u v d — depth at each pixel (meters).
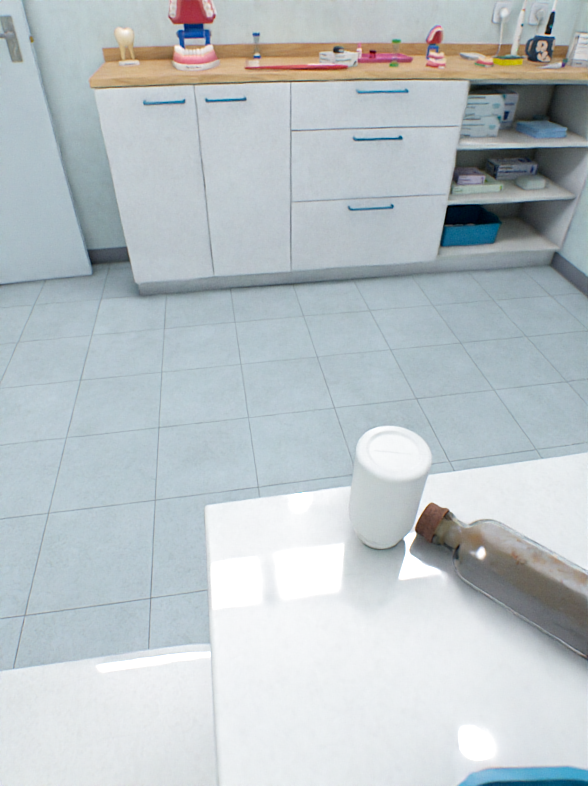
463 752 0.260
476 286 2.399
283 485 1.477
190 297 2.302
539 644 0.304
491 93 2.086
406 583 0.335
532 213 2.655
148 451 1.576
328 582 0.336
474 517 0.376
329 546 0.357
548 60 2.015
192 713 0.482
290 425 1.669
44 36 1.919
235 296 2.310
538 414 1.715
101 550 1.307
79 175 2.279
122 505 1.417
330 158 1.991
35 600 1.198
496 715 0.274
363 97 1.863
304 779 0.251
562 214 2.422
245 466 1.532
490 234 2.451
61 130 2.146
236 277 2.338
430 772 0.253
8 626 1.148
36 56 1.957
